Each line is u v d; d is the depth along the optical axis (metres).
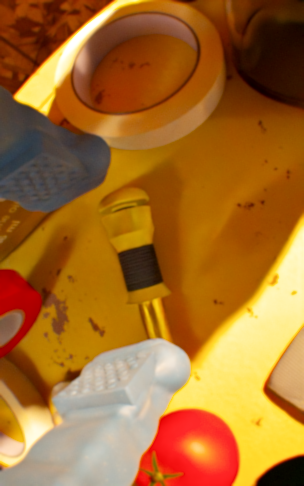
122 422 0.062
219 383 0.157
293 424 0.143
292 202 0.146
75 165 0.089
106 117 0.150
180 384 0.089
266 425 0.148
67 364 0.185
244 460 0.151
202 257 0.160
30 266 0.193
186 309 0.163
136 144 0.160
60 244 0.185
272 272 0.150
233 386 0.155
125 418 0.064
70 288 0.183
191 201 0.162
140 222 0.147
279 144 0.147
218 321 0.158
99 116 0.151
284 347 0.147
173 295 0.165
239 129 0.154
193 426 0.124
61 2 0.250
